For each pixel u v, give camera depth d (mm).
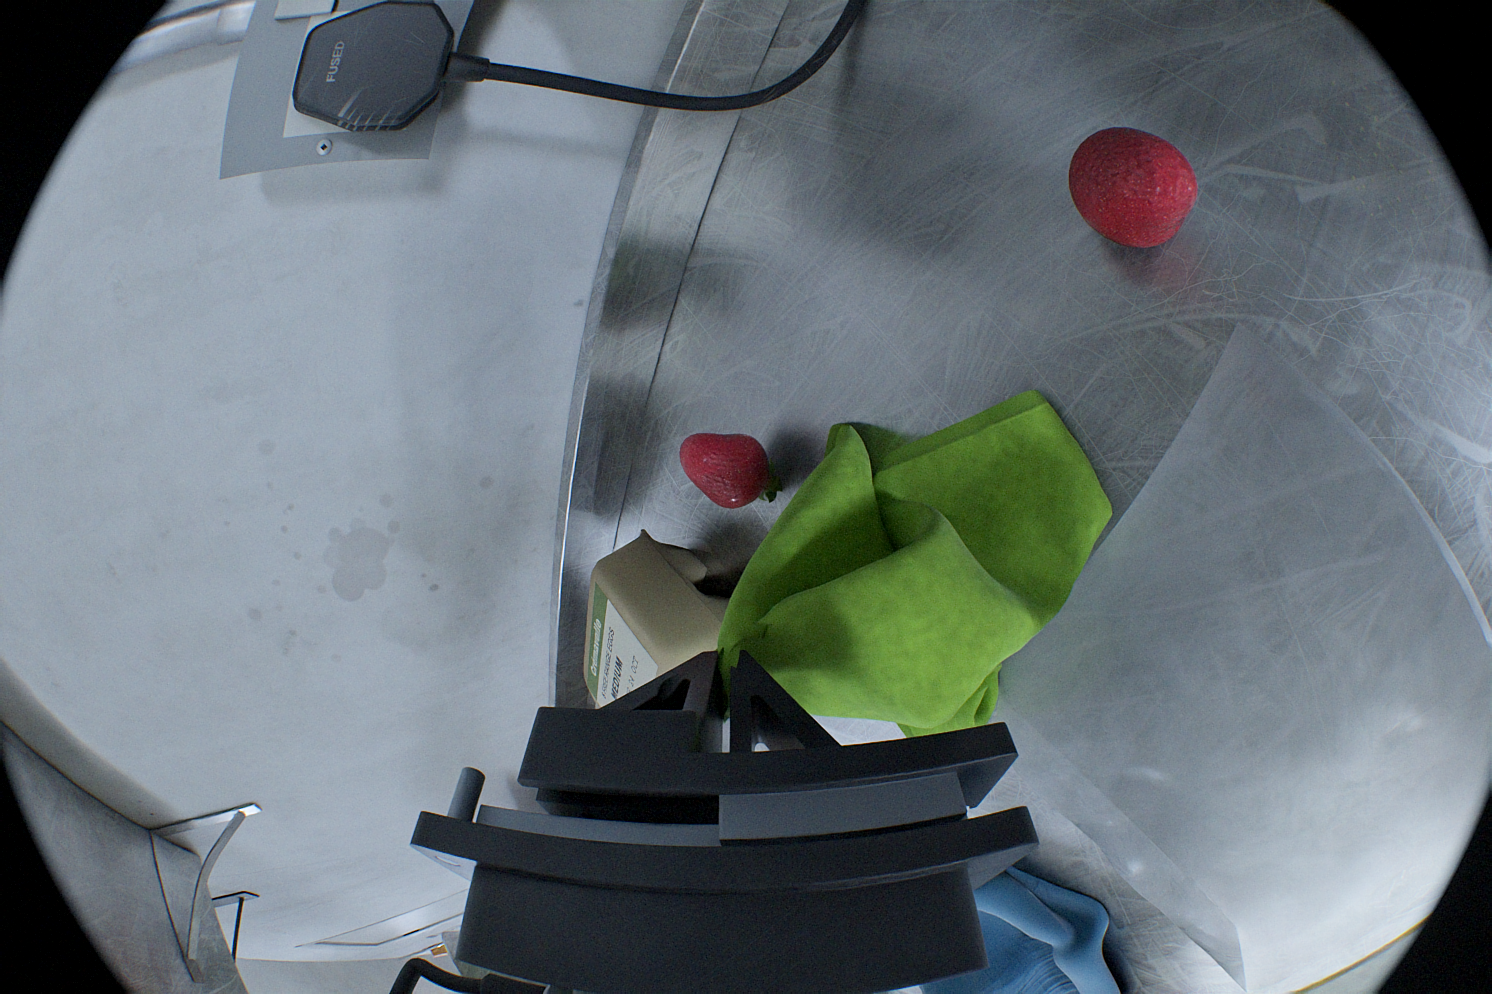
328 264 140
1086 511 129
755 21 153
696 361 270
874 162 160
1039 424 137
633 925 51
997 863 59
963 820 59
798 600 129
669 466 313
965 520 171
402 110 82
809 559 153
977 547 163
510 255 204
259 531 184
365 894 619
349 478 217
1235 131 58
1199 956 91
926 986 184
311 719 290
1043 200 120
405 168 136
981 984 161
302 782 318
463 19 79
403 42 63
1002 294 143
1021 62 100
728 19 147
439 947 1819
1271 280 71
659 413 309
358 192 128
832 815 65
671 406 298
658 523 339
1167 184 61
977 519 167
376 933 954
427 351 209
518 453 298
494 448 282
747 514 268
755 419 247
